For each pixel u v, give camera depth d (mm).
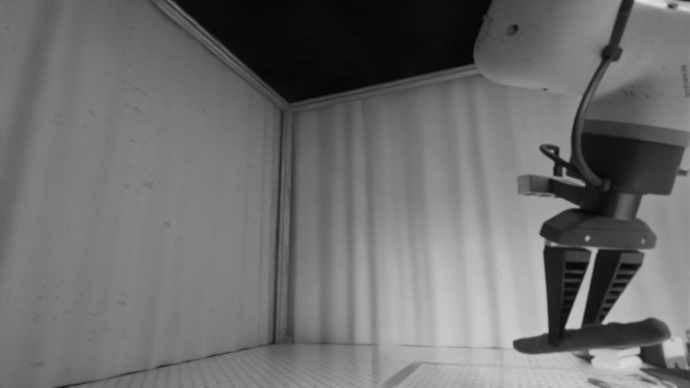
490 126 1351
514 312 1184
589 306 472
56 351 739
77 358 769
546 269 446
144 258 939
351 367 886
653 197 1116
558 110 1276
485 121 1358
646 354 874
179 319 1009
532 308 1159
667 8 358
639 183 383
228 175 1275
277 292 1433
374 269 1359
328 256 1441
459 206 1312
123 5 967
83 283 799
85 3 867
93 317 804
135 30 984
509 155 1297
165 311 987
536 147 1271
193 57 1185
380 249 1367
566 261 454
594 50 358
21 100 728
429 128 1424
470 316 1212
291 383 730
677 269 1048
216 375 819
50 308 728
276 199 1547
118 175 892
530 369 827
